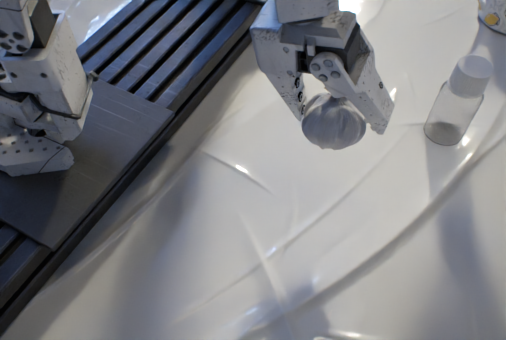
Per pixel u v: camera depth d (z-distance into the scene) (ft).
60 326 1.183
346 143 1.141
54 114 1.148
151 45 1.634
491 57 1.737
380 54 1.759
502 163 1.453
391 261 1.269
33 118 1.194
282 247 1.296
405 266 1.260
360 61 1.066
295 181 1.428
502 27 1.785
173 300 1.216
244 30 1.707
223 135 1.536
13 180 1.260
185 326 1.177
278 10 0.883
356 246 1.291
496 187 1.402
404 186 1.409
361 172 1.443
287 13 0.888
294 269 1.258
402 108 1.597
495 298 1.202
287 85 1.138
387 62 1.732
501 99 1.608
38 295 1.230
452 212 1.355
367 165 1.458
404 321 1.174
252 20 1.734
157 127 1.362
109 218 1.362
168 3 1.755
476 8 1.911
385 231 1.316
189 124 1.572
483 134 1.517
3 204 1.216
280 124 1.565
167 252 1.296
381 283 1.233
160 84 1.499
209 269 1.264
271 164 1.468
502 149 1.485
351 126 1.117
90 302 1.218
